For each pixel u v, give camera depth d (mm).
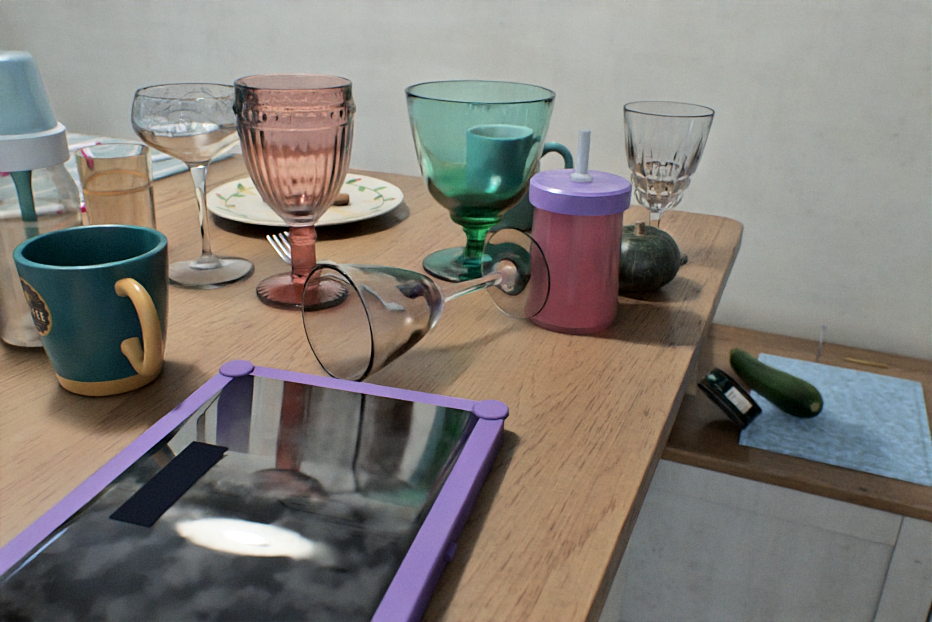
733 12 1257
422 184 1024
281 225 801
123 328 501
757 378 1174
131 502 396
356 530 382
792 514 1055
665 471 1104
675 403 546
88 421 494
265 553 365
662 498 1127
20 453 461
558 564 388
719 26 1271
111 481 412
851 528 1031
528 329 633
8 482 436
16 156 524
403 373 561
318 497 404
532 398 534
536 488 443
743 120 1306
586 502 433
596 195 583
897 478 1012
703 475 1084
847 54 1218
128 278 487
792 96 1266
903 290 1304
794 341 1375
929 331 1311
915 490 991
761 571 1108
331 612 334
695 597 1164
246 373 518
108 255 554
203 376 550
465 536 405
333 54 1541
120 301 492
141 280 498
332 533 379
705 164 1352
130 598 338
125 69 1740
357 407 485
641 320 654
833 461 1037
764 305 1397
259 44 1594
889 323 1330
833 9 1205
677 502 1121
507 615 357
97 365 506
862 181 1271
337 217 862
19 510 415
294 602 338
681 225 893
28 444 470
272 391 500
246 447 443
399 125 1540
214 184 1002
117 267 483
